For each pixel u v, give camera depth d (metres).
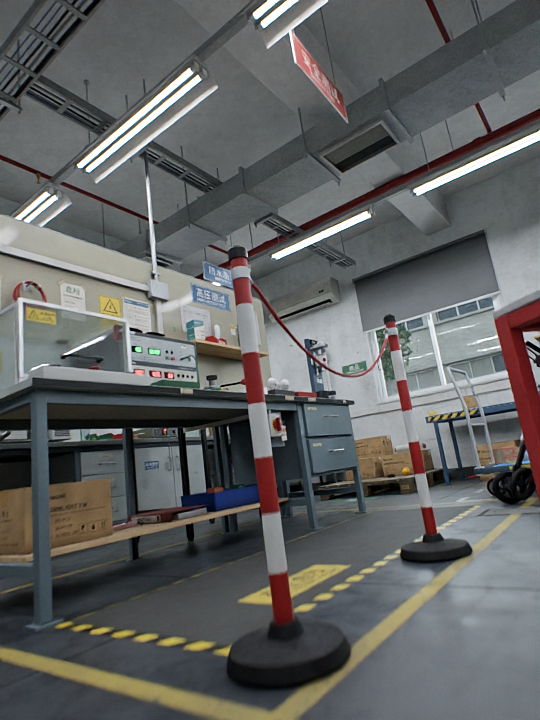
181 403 2.165
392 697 0.761
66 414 2.242
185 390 2.148
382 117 3.034
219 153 4.287
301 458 2.870
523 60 2.727
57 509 1.833
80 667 1.077
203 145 4.155
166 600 1.565
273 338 6.926
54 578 2.312
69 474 3.799
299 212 5.476
